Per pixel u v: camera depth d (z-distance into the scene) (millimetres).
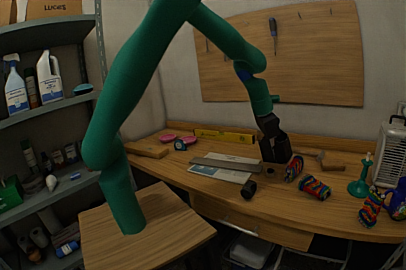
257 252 877
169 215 556
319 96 773
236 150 982
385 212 325
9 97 440
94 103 1075
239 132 1130
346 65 637
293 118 911
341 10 553
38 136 785
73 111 963
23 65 655
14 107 463
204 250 929
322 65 715
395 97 512
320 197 490
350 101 673
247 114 1089
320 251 631
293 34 753
